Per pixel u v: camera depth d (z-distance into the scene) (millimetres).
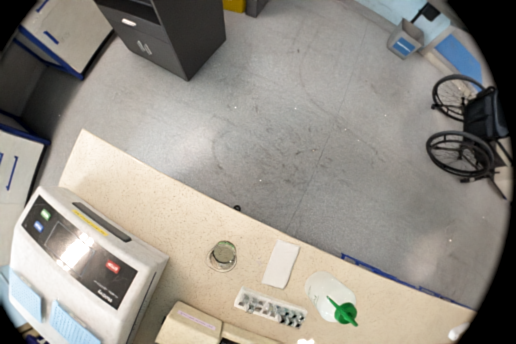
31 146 1200
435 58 1515
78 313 323
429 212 1400
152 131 1449
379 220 1399
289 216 1404
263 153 1436
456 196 1408
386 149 1439
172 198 517
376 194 1414
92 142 528
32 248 333
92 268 354
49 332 316
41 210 372
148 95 1471
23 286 310
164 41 995
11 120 1260
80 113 1466
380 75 1487
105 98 1473
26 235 339
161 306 495
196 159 1433
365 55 1501
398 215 1401
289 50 1498
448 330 473
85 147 527
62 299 325
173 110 1460
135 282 364
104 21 1278
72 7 921
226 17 1525
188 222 512
